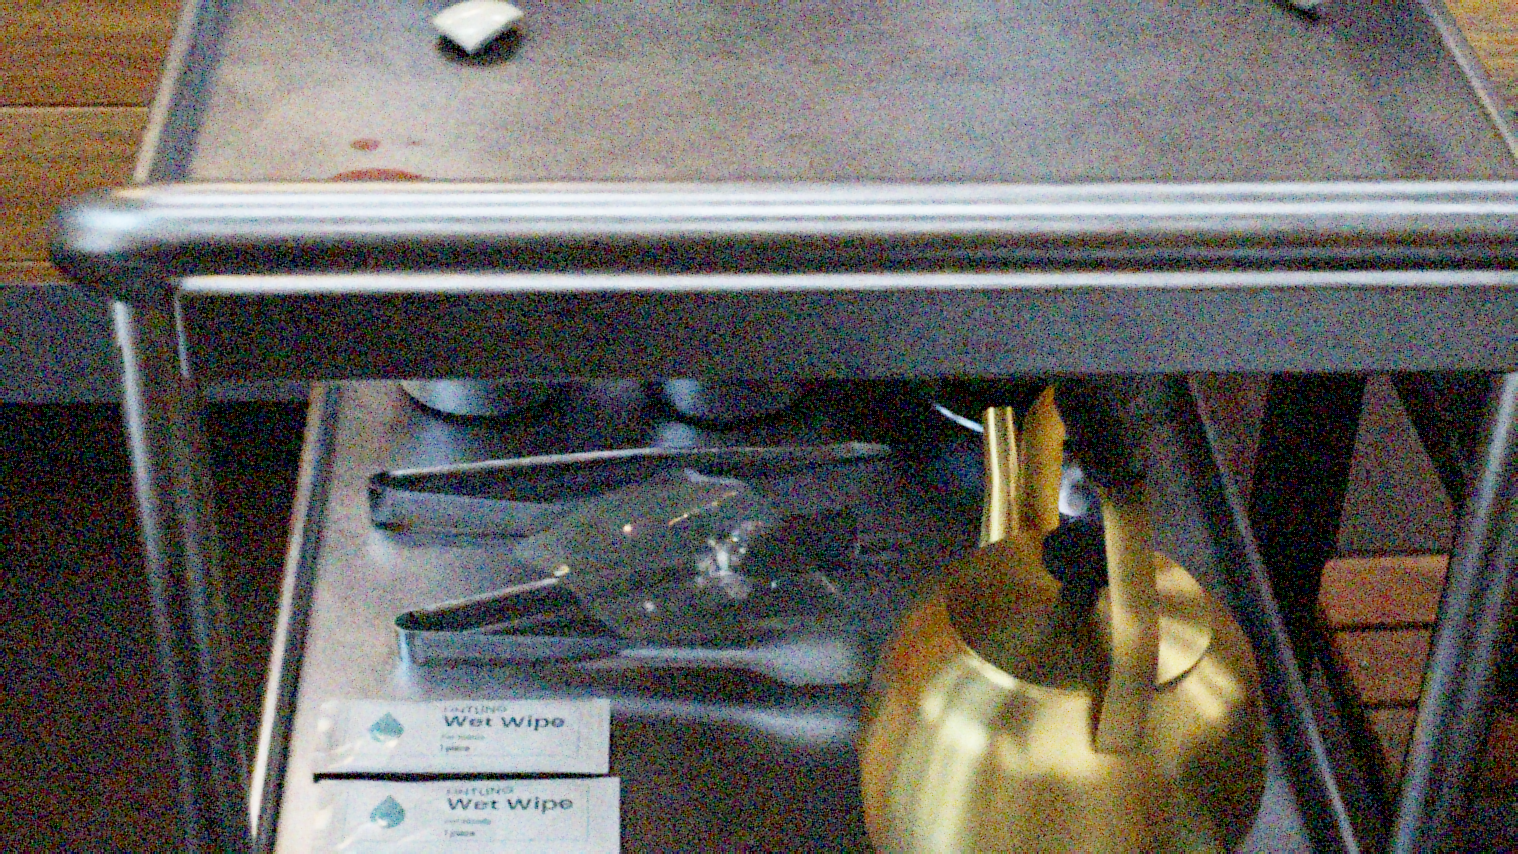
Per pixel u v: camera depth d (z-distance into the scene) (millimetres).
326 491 1270
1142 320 780
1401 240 666
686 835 1078
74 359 2056
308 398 2088
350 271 658
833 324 775
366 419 1322
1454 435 1309
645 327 773
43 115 1936
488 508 1239
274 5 961
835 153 878
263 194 652
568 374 781
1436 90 920
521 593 1179
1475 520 839
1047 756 973
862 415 1335
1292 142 892
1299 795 1107
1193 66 938
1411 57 948
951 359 785
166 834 1805
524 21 955
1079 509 1269
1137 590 934
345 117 890
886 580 1223
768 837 1079
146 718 1904
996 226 659
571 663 1157
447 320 768
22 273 2012
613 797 1091
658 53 936
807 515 1202
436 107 898
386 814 1071
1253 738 1012
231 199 650
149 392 779
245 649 1971
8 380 2064
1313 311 781
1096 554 992
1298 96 921
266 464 2156
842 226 657
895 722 1014
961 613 1010
